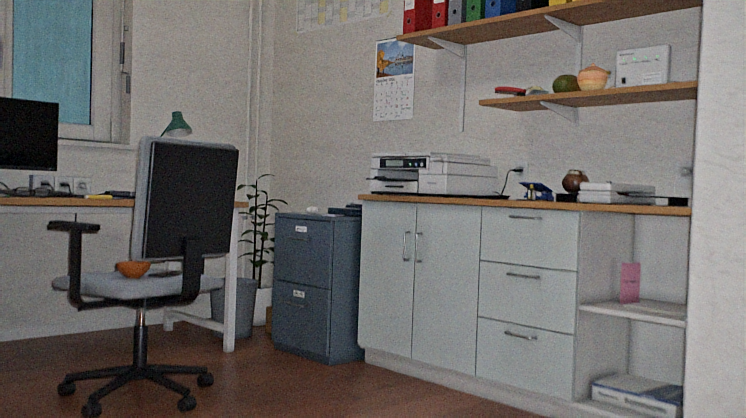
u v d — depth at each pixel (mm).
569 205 2512
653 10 2709
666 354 2707
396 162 3191
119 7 4028
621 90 2551
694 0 2562
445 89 3544
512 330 2713
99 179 3869
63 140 3704
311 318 3348
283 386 2920
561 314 2560
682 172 2647
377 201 3259
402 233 3141
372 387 2951
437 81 3583
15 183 3582
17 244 3601
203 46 4264
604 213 2633
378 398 2799
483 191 3156
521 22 2955
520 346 2686
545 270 2609
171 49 4124
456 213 2918
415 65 3695
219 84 4349
